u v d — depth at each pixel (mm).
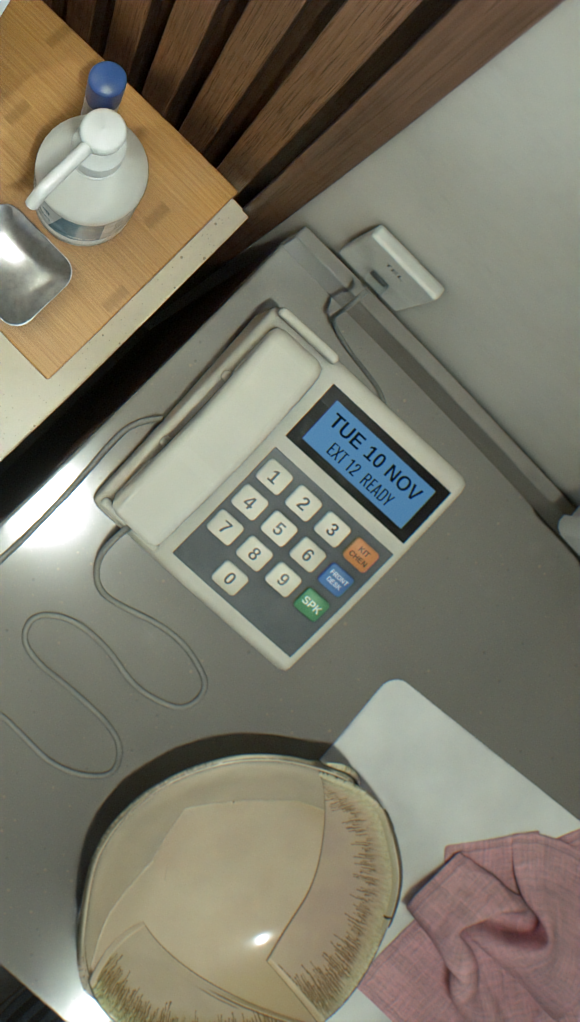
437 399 744
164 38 709
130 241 738
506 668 708
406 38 493
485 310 601
